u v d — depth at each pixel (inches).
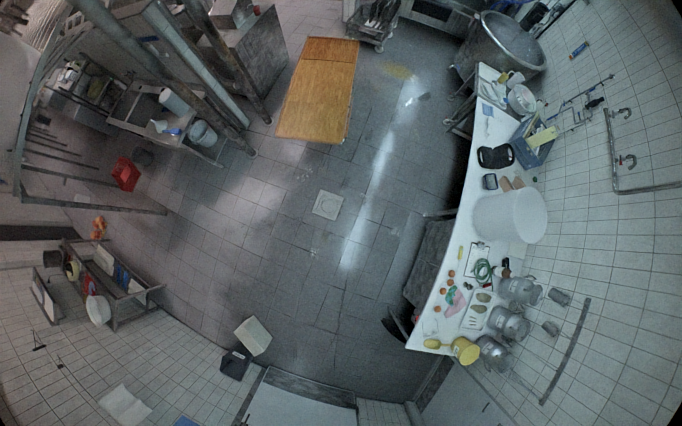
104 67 47.45
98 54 37.08
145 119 68.45
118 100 60.57
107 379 31.47
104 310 47.54
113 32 15.61
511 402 32.88
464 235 56.32
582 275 31.61
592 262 29.66
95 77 54.66
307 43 65.26
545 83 57.12
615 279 21.75
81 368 27.30
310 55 64.53
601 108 30.36
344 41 65.22
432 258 67.95
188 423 33.36
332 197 93.03
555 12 41.57
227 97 69.35
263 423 47.58
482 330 52.17
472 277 54.89
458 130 84.81
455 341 51.95
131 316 65.20
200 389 52.45
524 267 55.31
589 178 35.55
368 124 93.77
